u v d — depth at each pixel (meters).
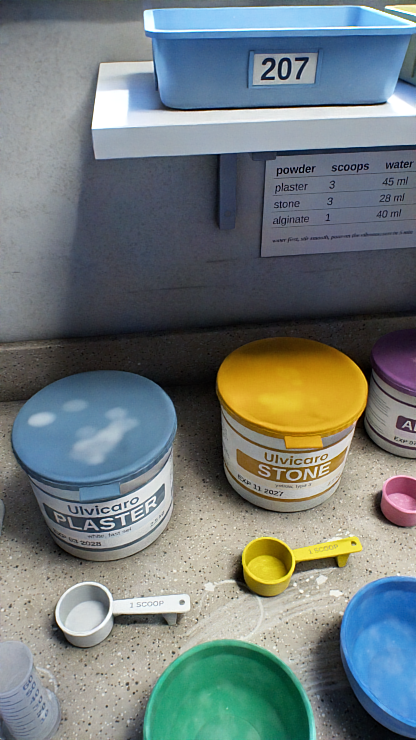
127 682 0.494
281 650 0.516
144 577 0.575
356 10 0.483
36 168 0.620
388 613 0.509
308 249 0.724
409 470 0.686
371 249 0.736
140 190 0.650
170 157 0.631
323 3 0.557
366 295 0.783
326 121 0.394
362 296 0.783
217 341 0.774
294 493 0.612
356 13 0.484
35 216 0.653
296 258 0.732
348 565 0.584
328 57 0.390
